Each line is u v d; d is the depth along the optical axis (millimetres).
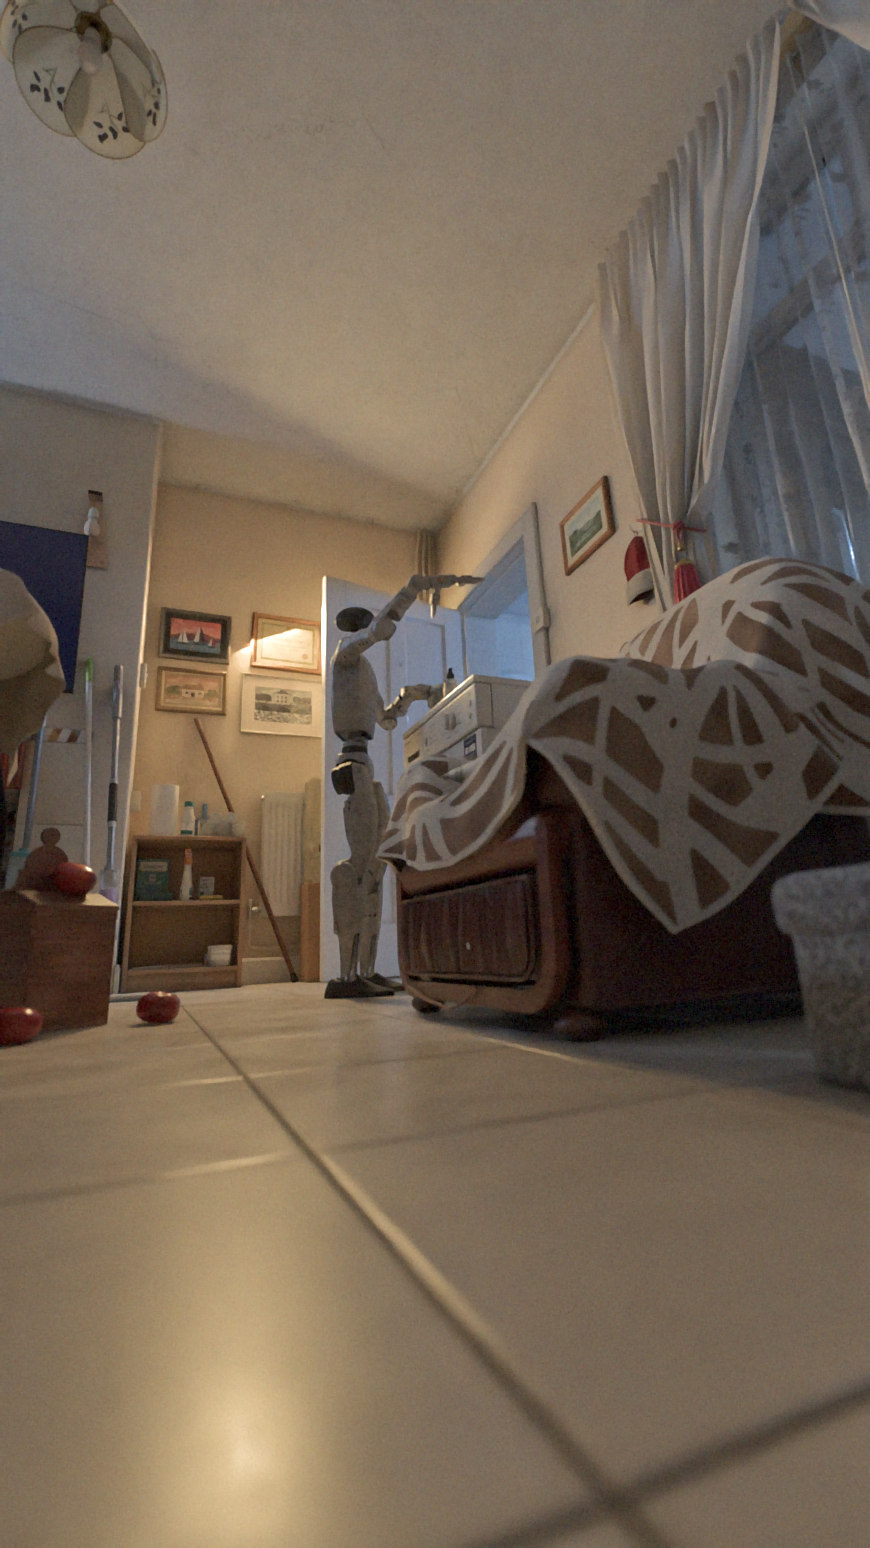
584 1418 206
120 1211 392
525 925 1025
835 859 1201
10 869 2574
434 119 2148
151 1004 1478
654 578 2129
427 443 3534
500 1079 720
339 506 4005
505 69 2033
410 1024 1261
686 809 1017
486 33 1950
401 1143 502
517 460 3345
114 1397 226
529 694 1087
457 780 1457
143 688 3377
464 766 1420
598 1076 712
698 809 1024
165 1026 1426
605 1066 768
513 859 1084
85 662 2877
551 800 1033
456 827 1219
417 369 3077
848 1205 354
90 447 3131
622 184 2358
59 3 1779
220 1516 177
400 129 2170
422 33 1944
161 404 3207
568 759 936
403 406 3284
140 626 3006
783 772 1091
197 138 2169
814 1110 541
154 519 3541
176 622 3514
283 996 2210
